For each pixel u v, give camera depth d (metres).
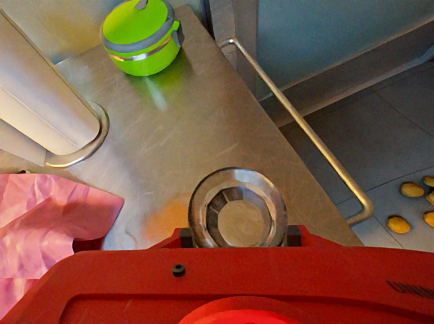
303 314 0.077
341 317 0.091
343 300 0.096
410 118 1.214
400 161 1.135
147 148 0.439
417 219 1.029
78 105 0.416
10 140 0.414
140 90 0.508
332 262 0.116
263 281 0.108
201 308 0.082
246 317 0.074
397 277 0.107
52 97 0.366
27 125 0.378
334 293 0.098
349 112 1.292
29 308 0.107
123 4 0.517
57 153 0.457
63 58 1.882
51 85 0.362
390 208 1.059
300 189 0.351
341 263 0.115
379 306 0.095
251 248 0.135
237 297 0.080
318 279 0.106
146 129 0.459
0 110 0.346
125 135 0.463
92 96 0.530
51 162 0.460
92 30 2.128
